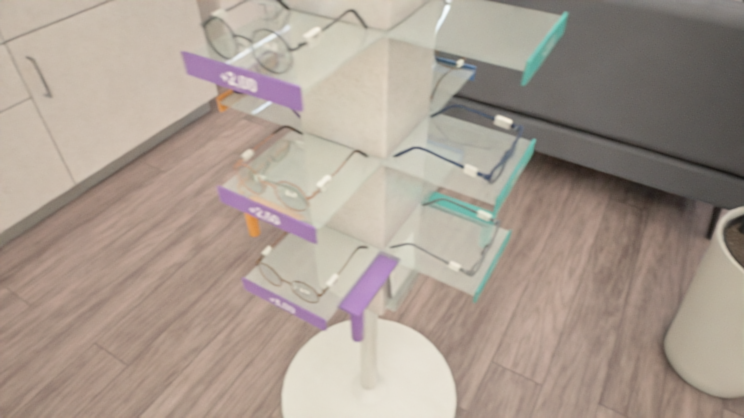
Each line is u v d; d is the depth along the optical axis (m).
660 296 1.635
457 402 1.373
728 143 1.560
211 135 2.345
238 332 1.545
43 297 1.646
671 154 1.682
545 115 1.836
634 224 1.887
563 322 1.564
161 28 2.030
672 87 1.552
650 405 1.359
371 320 1.126
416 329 1.550
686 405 1.357
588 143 1.810
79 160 1.915
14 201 1.746
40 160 1.779
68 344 1.513
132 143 2.104
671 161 1.695
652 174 1.752
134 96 2.032
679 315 1.399
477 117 1.991
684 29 1.443
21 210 1.780
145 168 2.161
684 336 1.363
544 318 1.576
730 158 1.583
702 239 1.826
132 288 1.674
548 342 1.511
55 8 1.642
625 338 1.518
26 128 1.696
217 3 2.378
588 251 1.786
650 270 1.718
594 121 1.750
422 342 1.490
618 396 1.380
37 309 1.610
